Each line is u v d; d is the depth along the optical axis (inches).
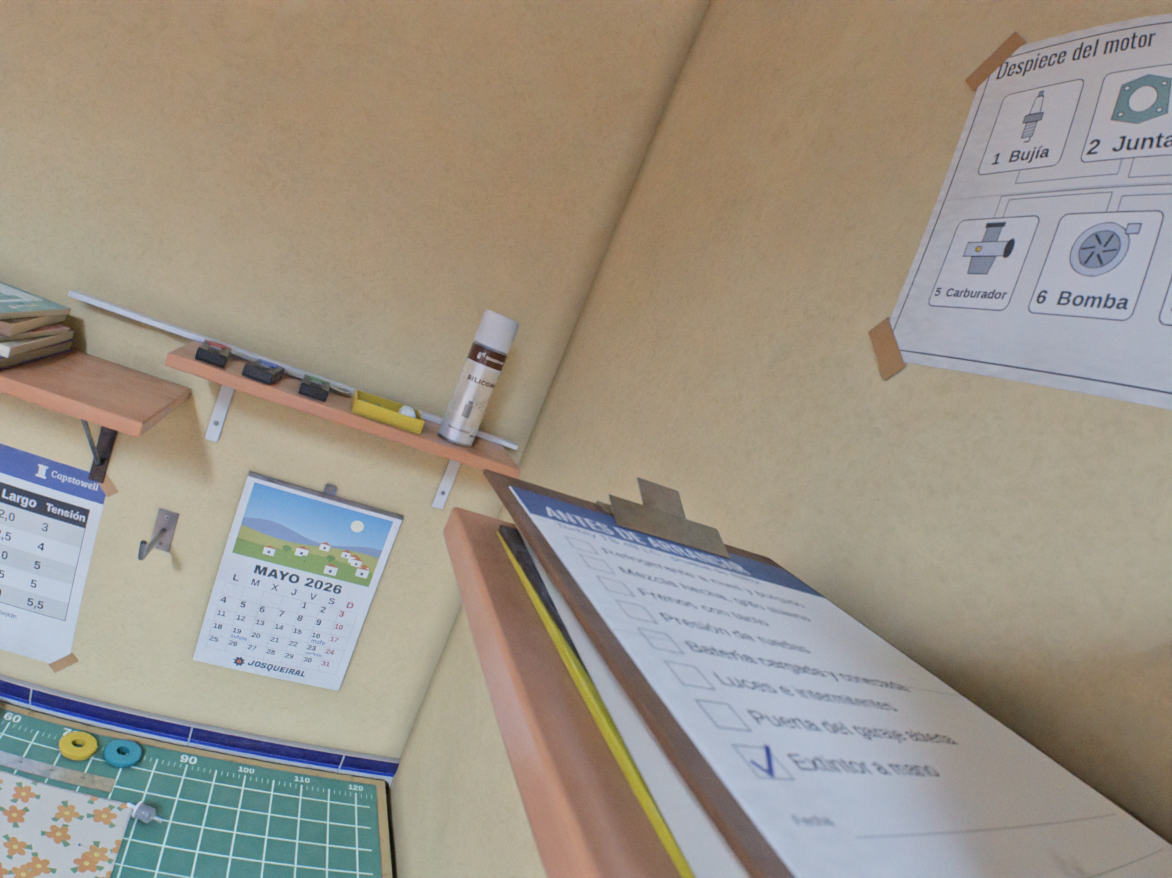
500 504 45.55
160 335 36.01
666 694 7.14
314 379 35.20
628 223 40.99
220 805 37.82
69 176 32.31
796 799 5.97
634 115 41.71
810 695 8.85
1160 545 10.39
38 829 29.49
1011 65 16.64
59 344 31.96
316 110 35.75
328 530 41.87
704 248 30.38
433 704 44.75
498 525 15.03
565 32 38.99
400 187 38.33
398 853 41.40
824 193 23.17
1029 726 11.46
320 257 37.88
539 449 42.17
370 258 38.81
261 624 41.92
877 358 18.28
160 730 41.03
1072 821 7.67
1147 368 11.45
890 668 11.78
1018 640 12.26
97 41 30.97
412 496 43.36
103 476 36.61
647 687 7.24
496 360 37.06
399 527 43.60
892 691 10.45
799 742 7.24
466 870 31.31
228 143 34.69
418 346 41.03
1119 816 8.36
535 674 9.04
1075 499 12.12
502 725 8.58
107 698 39.86
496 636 9.87
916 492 15.74
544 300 42.90
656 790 6.69
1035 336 13.96
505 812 29.68
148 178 33.76
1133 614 10.45
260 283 37.15
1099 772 10.01
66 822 31.02
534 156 40.38
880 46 22.66
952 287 16.59
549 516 12.54
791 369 21.73
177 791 37.24
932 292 17.17
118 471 36.98
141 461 37.30
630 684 7.16
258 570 41.01
